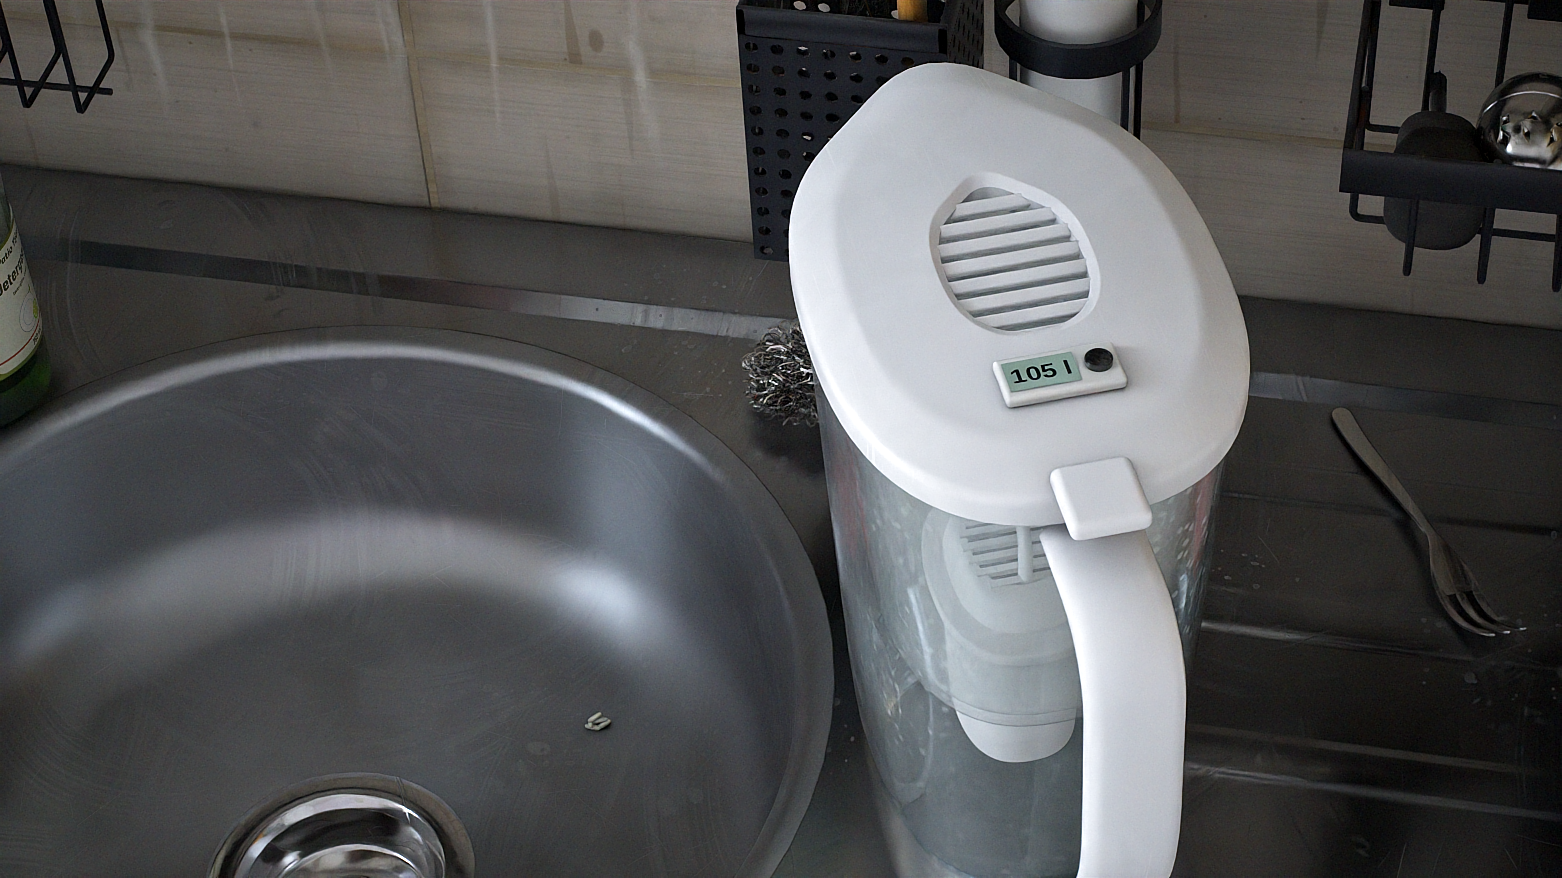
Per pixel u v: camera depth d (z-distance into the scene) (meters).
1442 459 1.293
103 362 1.373
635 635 1.387
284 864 1.348
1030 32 1.168
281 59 1.389
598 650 1.391
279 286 1.403
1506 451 1.295
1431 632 1.225
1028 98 1.031
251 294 1.400
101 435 1.365
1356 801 1.172
